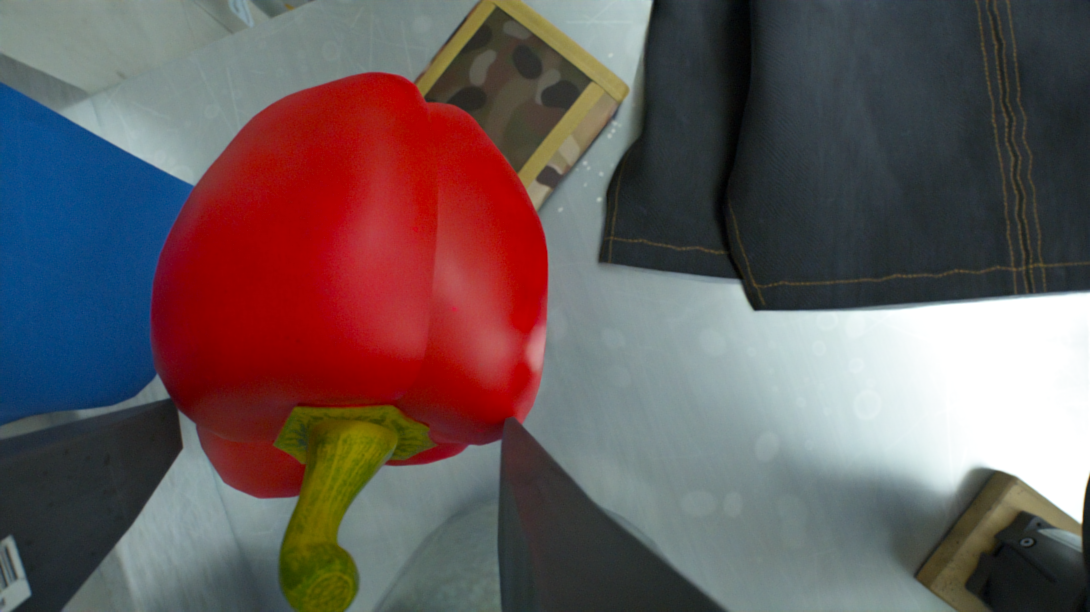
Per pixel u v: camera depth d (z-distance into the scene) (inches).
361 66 13.46
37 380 7.05
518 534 2.48
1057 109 12.22
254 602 13.23
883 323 12.60
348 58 13.48
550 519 2.44
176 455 3.96
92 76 16.74
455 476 13.14
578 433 12.98
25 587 2.85
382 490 13.25
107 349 7.89
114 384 8.35
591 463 12.95
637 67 13.05
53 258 6.82
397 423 4.08
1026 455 12.36
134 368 8.54
